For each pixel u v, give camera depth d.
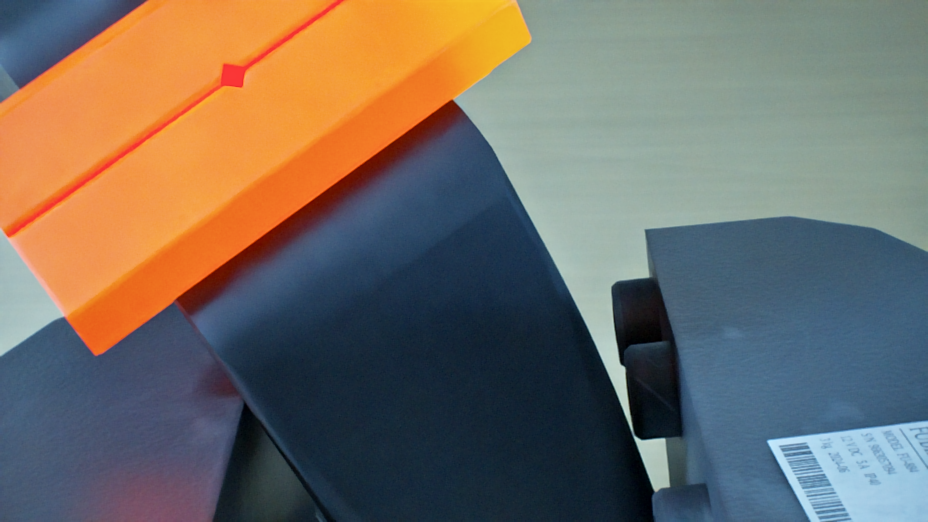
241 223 0.113
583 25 0.401
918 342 0.126
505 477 0.127
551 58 0.400
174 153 0.112
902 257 0.141
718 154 0.396
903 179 0.395
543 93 0.398
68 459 0.123
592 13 0.401
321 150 0.113
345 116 0.112
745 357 0.126
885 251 0.142
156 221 0.111
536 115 0.398
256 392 0.116
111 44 0.113
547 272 0.121
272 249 0.115
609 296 0.391
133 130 0.112
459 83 0.115
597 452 0.130
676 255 0.146
